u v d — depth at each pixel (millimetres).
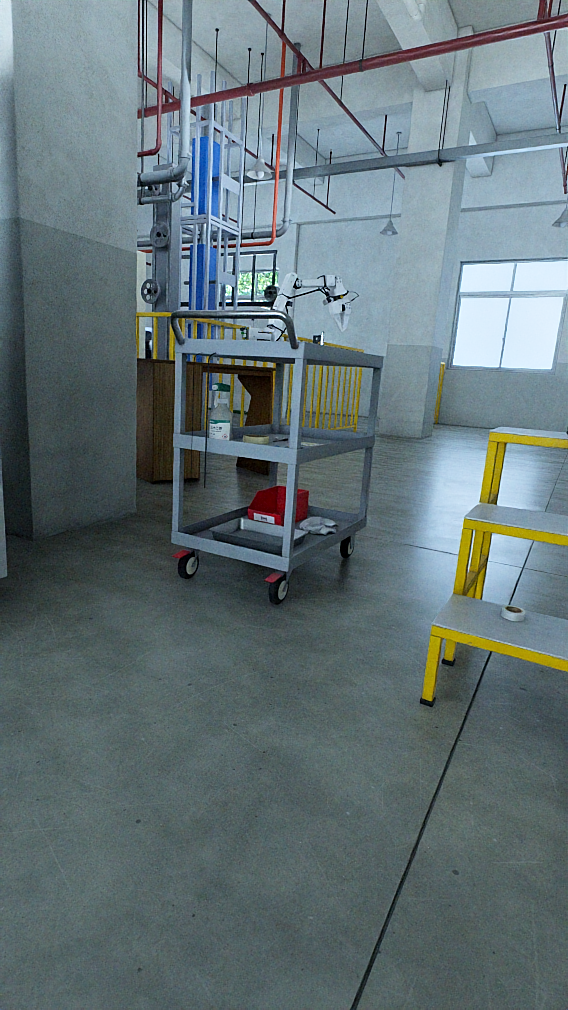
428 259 6930
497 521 1334
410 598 1882
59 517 2332
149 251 8265
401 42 5685
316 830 894
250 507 2199
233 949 701
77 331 2256
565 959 715
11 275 2029
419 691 1316
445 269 7031
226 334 9720
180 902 759
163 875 798
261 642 1508
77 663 1346
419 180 6823
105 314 2367
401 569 2169
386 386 7468
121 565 2024
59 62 1993
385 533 2670
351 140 9491
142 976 664
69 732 1093
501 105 8007
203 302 7095
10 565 1956
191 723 1144
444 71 6180
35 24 1894
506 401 9727
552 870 846
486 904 784
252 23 6487
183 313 1633
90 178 2189
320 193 10518
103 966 672
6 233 2004
